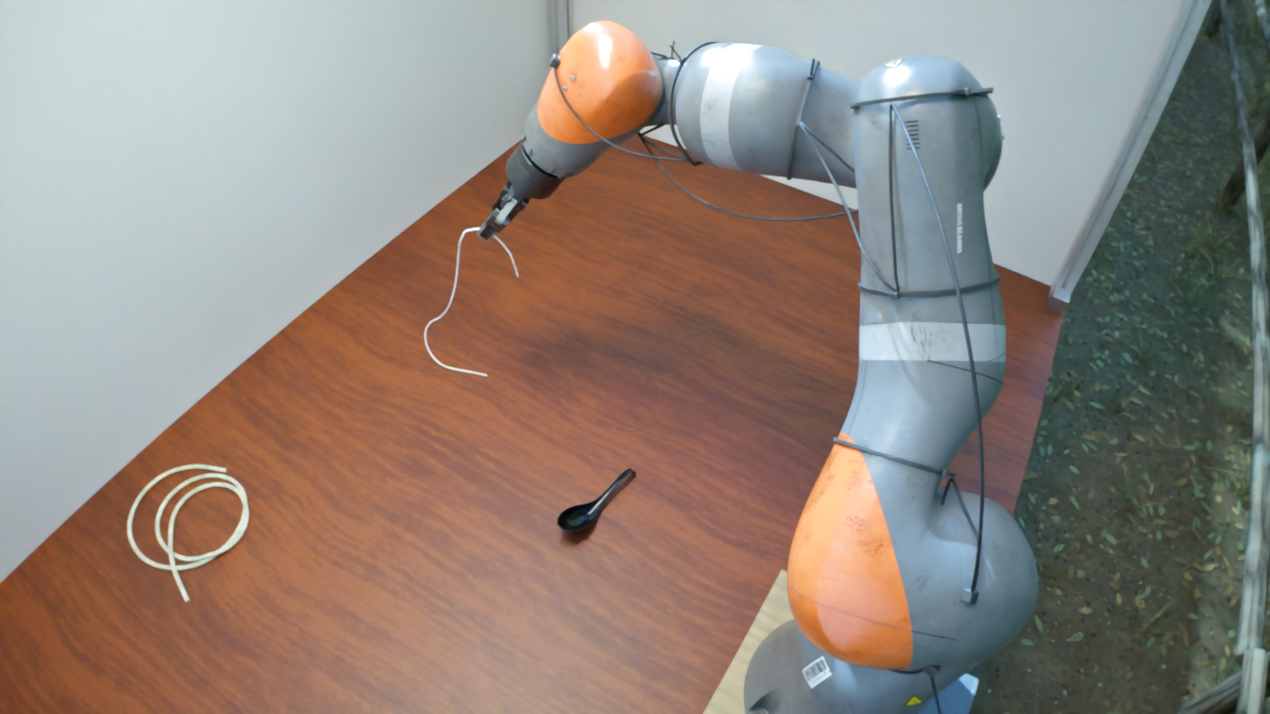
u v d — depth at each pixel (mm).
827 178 791
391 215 1576
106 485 1172
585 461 1237
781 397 1334
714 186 1757
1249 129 2975
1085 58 1230
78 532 1108
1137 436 2284
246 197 1227
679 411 1310
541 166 960
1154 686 1716
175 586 1058
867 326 694
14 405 973
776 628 1021
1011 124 1388
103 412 1125
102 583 1051
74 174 936
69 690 932
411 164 1565
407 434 1266
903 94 614
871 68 1476
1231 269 2833
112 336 1092
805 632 679
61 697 924
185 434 1250
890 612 623
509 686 985
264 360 1371
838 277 1551
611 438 1269
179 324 1203
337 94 1310
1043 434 2289
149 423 1219
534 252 1586
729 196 1732
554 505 1180
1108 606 1883
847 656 652
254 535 1125
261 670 981
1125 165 1278
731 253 1595
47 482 1067
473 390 1333
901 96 606
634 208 1693
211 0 1012
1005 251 1565
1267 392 1885
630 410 1310
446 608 1059
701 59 781
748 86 742
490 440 1261
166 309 1168
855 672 775
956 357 636
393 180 1537
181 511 1147
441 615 1052
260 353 1382
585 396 1329
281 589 1067
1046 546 2021
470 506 1175
